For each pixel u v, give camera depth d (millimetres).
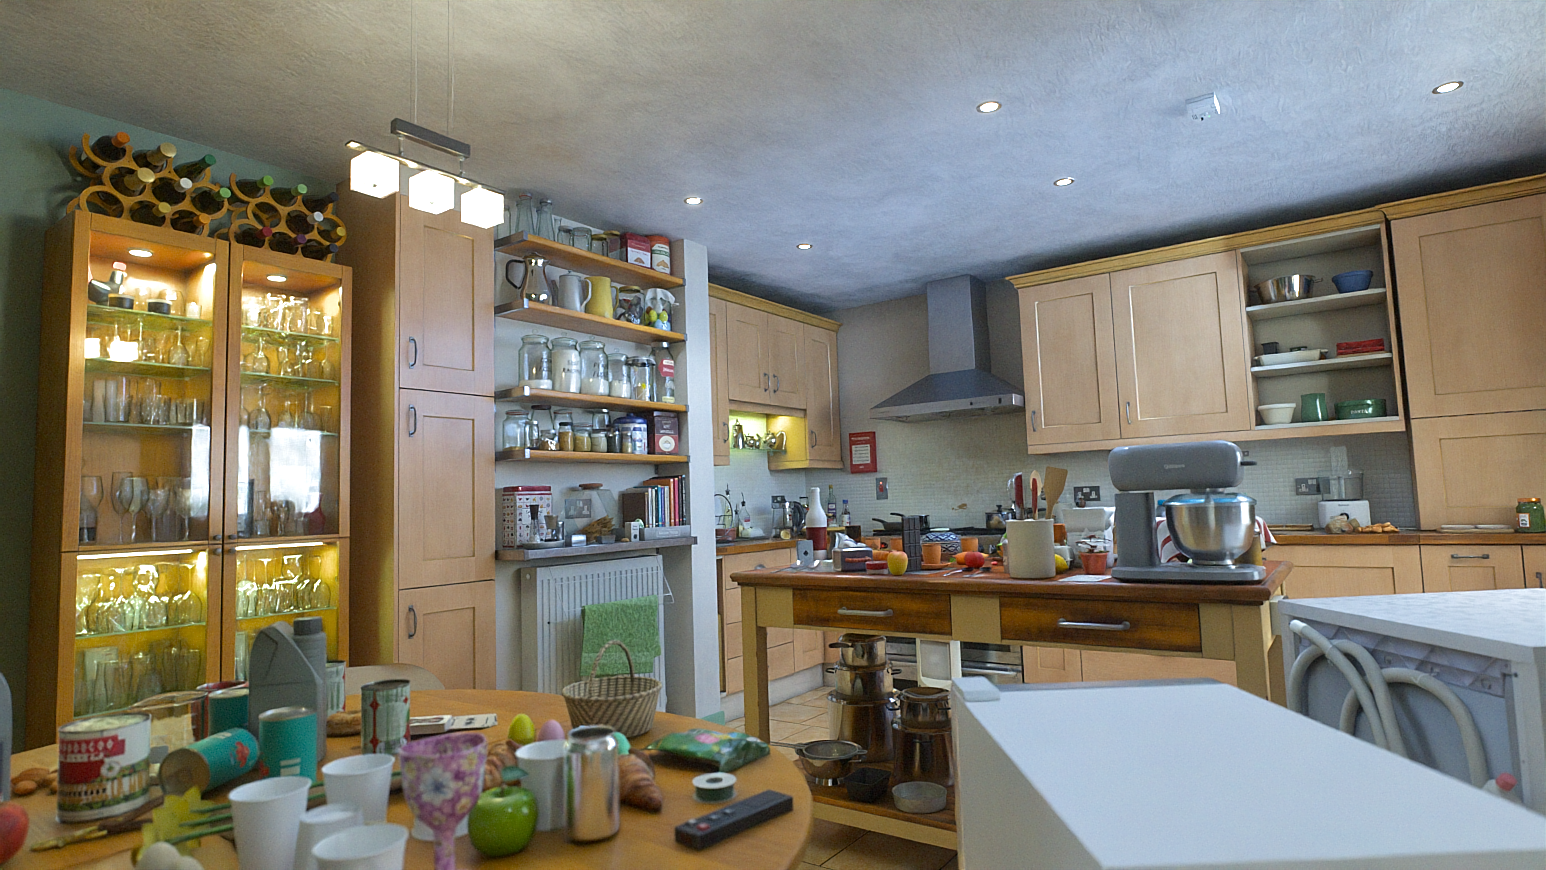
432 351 3051
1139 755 841
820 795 2584
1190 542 1995
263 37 2233
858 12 2223
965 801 1094
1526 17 2333
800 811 1035
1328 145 3194
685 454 3993
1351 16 2308
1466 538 3221
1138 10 2253
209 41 2241
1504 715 1275
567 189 3389
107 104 2554
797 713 4369
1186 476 2028
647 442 3873
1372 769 772
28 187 2465
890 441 5430
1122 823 670
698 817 981
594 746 961
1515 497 3337
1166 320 4174
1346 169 3445
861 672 2936
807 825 993
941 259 4578
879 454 5473
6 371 2394
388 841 793
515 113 2723
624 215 3716
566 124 2814
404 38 2266
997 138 3043
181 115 2644
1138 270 4257
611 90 2595
